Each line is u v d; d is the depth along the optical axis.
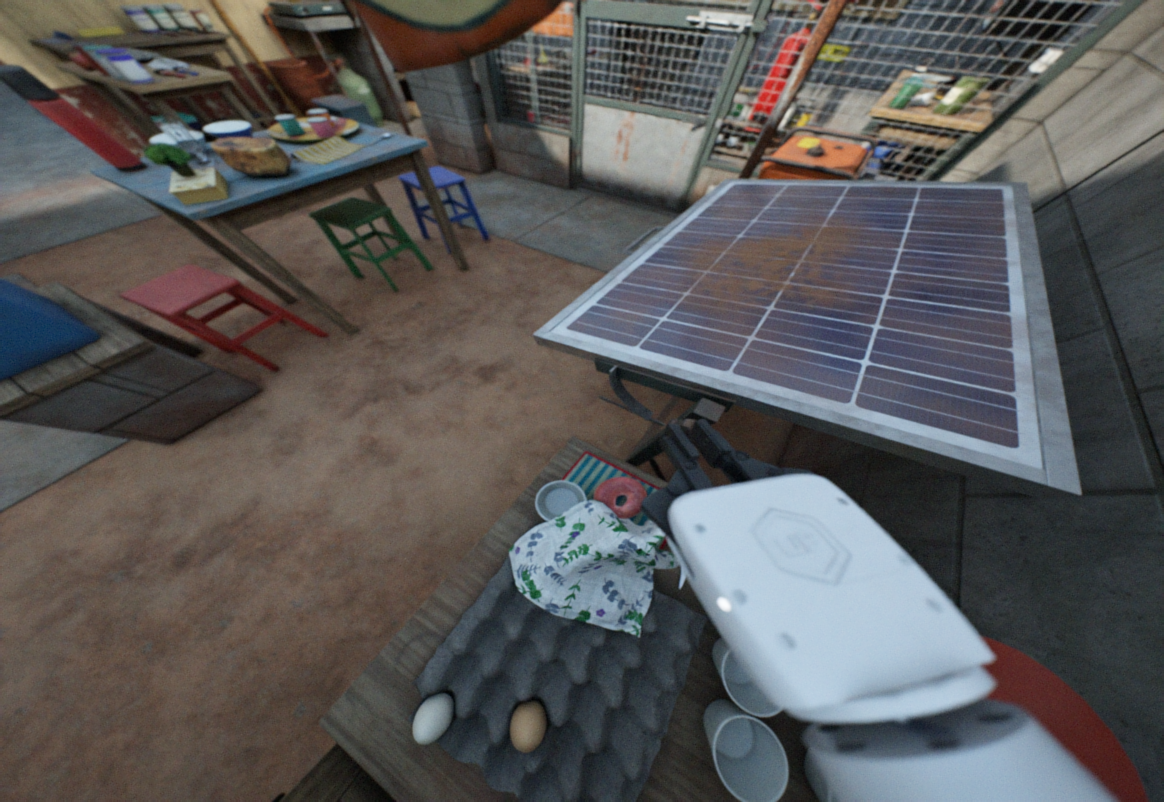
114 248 1.888
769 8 1.308
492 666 0.380
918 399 0.375
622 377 0.523
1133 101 0.843
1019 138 1.264
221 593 0.914
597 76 2.771
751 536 0.151
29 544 0.974
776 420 1.304
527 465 1.163
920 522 0.575
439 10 0.151
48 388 0.844
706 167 1.901
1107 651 0.322
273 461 1.148
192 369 1.081
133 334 0.947
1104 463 0.418
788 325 0.492
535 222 2.178
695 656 0.419
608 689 0.377
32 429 1.189
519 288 1.765
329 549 0.987
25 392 0.823
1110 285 0.568
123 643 0.845
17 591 0.905
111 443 1.165
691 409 0.442
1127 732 0.285
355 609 0.900
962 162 1.389
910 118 1.451
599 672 0.398
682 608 0.436
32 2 1.836
